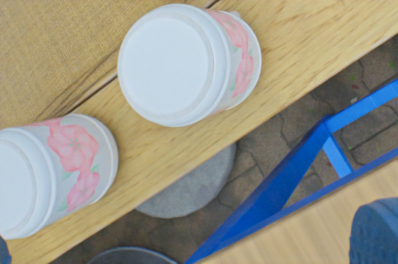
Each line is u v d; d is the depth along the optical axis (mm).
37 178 305
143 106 282
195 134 384
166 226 1237
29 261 426
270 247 324
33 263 424
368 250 94
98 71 420
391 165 304
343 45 352
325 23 358
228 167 1154
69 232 415
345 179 347
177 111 274
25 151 311
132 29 290
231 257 332
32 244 427
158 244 1238
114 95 416
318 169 1121
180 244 1217
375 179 306
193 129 385
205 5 397
